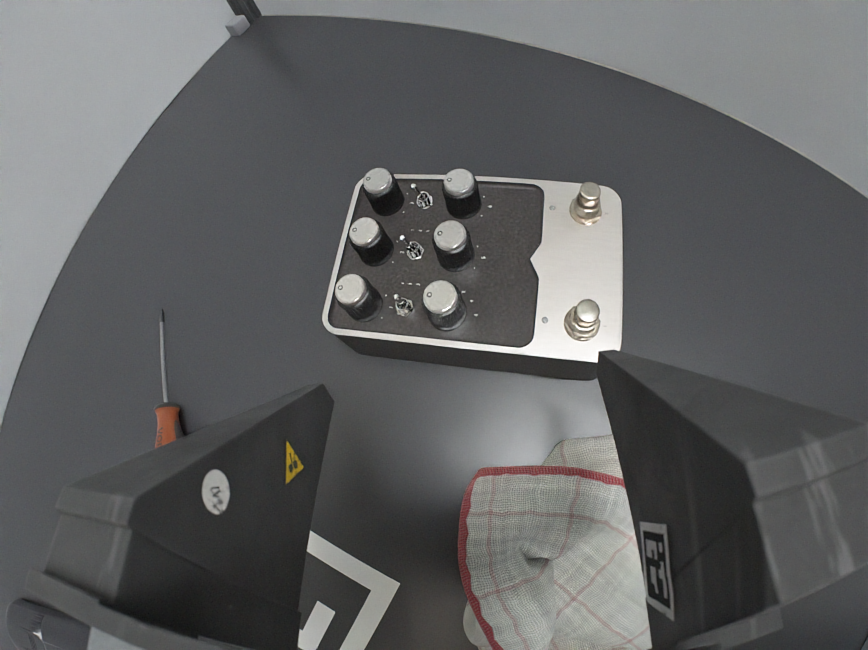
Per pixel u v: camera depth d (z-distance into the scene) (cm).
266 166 30.0
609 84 27.3
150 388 26.4
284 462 11.0
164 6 28.8
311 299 26.0
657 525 8.0
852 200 21.7
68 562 5.1
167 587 5.8
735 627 6.0
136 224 31.4
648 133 25.6
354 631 19.9
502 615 17.0
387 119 29.3
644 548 8.9
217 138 32.4
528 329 19.2
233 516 8.4
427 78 30.0
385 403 23.4
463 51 30.4
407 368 23.8
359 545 21.4
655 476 8.2
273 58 34.6
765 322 21.0
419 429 22.7
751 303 21.4
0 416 28.9
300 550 10.9
